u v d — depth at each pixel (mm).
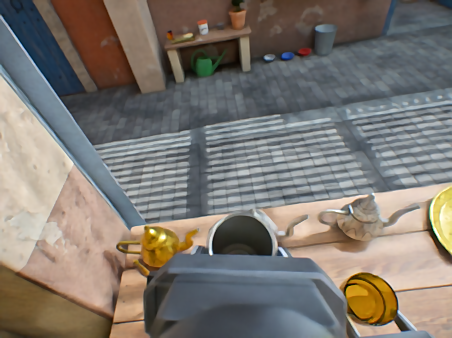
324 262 655
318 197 1701
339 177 1788
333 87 2554
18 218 433
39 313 594
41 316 612
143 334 604
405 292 583
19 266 427
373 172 1774
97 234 660
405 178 1703
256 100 2602
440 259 620
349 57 2917
